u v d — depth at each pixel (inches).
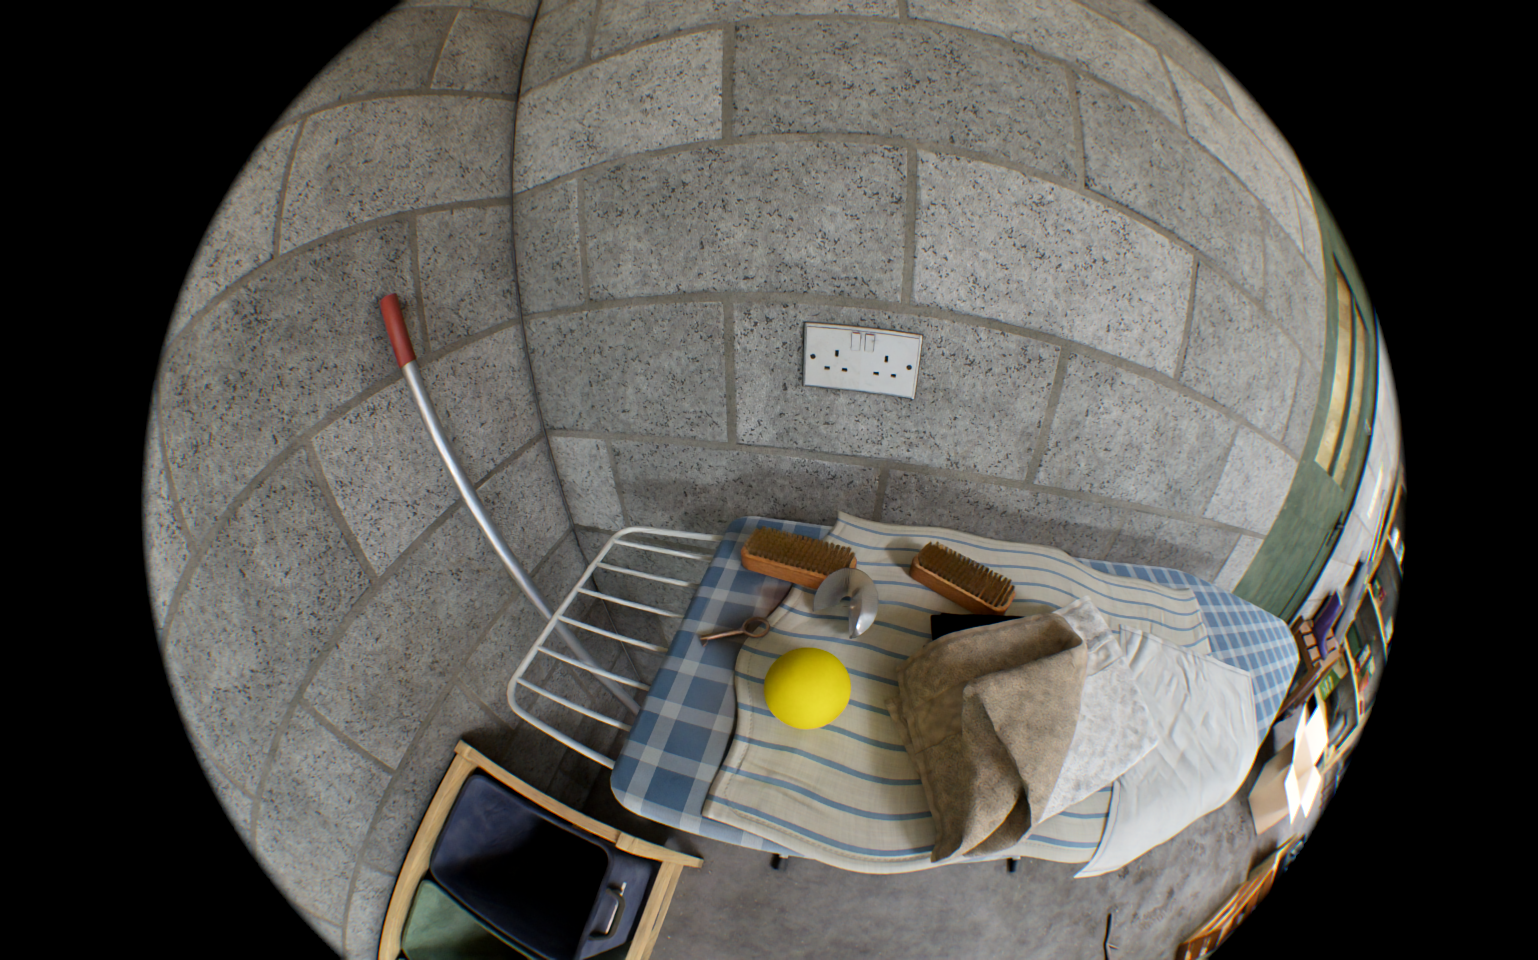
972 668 10.22
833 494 24.04
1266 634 8.90
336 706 8.44
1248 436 12.37
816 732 11.04
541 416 25.49
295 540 7.54
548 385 23.75
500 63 7.09
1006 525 22.37
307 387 7.35
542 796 15.72
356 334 9.47
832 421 21.33
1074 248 12.35
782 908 23.73
